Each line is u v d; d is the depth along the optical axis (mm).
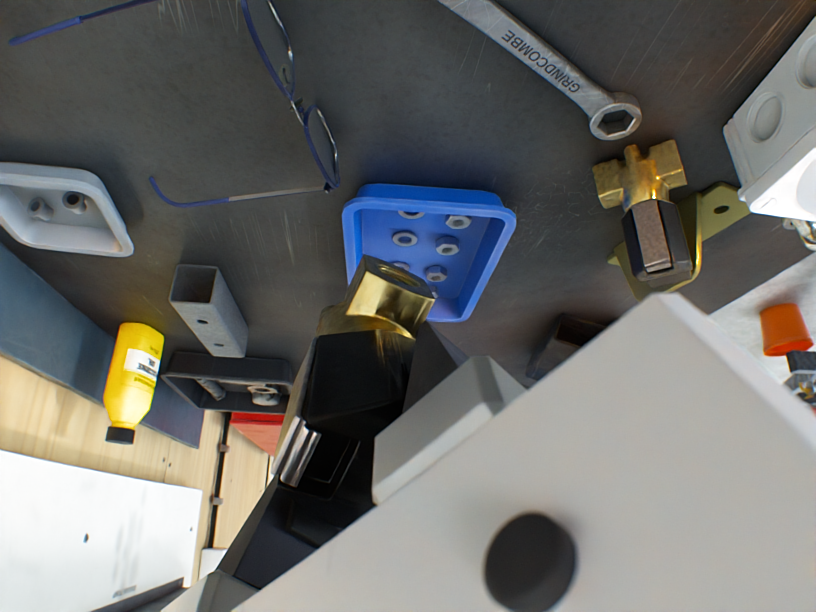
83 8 202
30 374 483
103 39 220
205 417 1163
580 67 237
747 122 247
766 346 2677
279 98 261
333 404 88
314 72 244
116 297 515
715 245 393
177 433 923
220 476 1269
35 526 439
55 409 534
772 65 225
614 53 228
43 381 508
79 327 552
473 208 313
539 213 359
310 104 265
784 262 414
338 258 428
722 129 271
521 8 209
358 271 145
